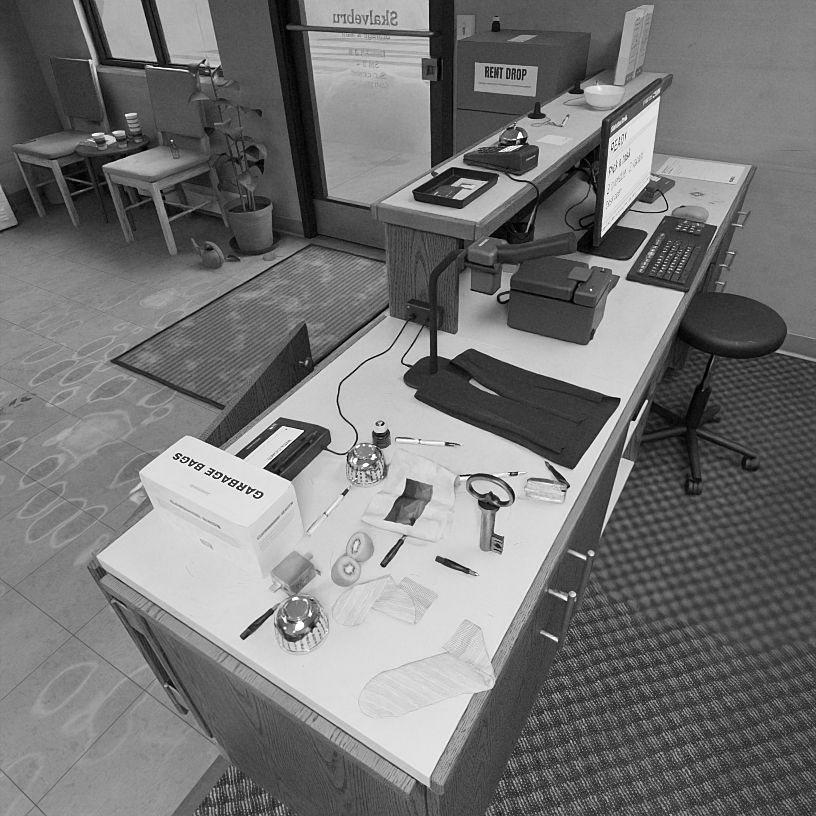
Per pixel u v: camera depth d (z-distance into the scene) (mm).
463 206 1271
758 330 1757
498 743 1050
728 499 1985
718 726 1436
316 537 967
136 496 2088
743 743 1404
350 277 3312
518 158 1397
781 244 2394
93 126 4287
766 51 2085
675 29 2186
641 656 1577
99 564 970
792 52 2050
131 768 1408
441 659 797
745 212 2225
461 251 1073
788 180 2262
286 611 803
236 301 3143
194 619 859
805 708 1461
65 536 1959
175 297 3216
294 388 1281
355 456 1032
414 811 802
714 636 1613
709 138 2321
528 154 1408
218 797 1354
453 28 2594
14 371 2718
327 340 2817
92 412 2464
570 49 2202
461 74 2360
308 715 782
